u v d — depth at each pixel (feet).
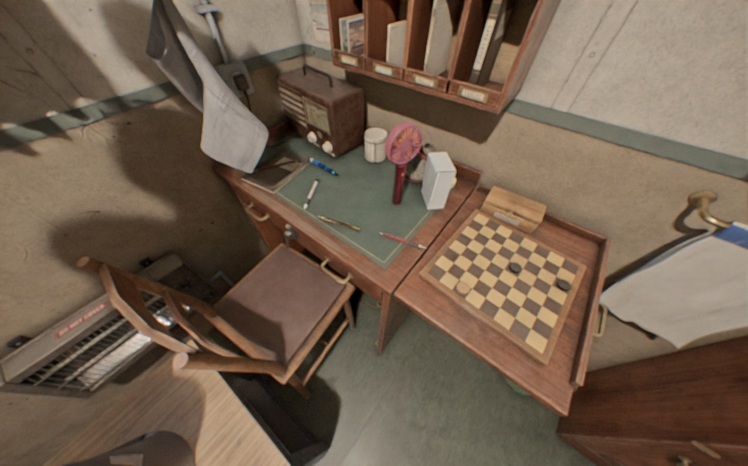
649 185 1.745
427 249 2.108
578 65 1.587
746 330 1.924
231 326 2.585
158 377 1.944
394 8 1.957
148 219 2.522
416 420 3.319
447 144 2.538
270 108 2.973
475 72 1.631
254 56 2.552
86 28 1.656
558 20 1.526
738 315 1.680
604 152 1.787
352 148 2.904
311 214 2.284
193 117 2.393
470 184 2.572
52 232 2.013
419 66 1.971
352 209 2.328
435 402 3.447
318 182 2.580
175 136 2.353
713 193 1.564
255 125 1.790
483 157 2.383
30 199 1.833
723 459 1.768
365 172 2.691
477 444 3.164
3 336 2.090
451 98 1.772
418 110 2.503
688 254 1.633
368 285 2.155
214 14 2.139
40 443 2.780
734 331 1.979
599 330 1.656
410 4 1.567
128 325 2.793
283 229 2.749
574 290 1.759
